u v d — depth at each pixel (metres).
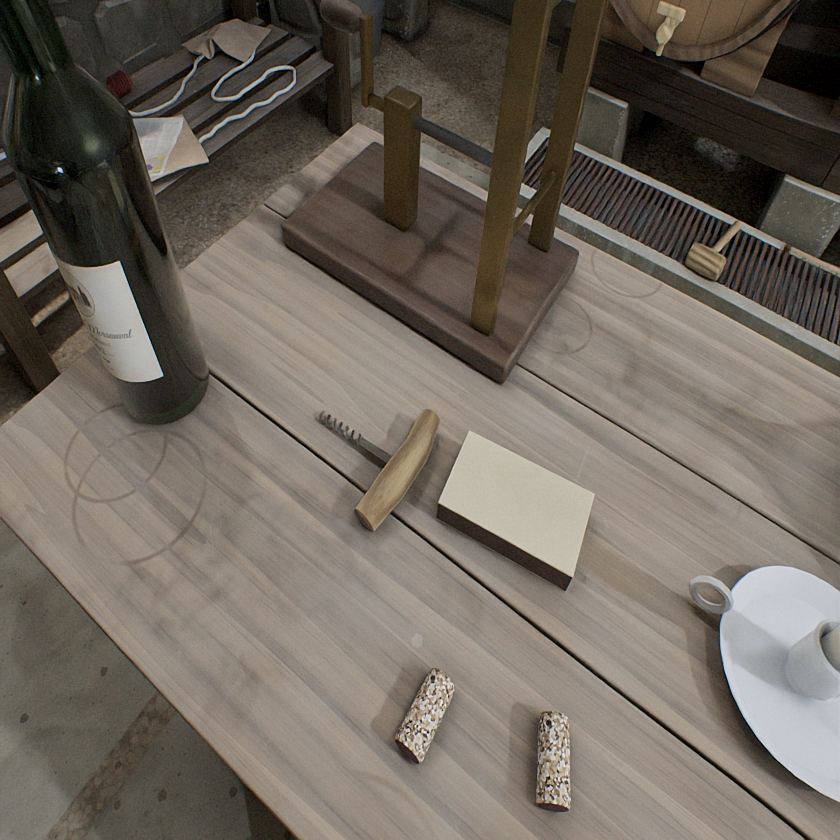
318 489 0.453
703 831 0.345
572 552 0.412
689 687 0.389
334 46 1.961
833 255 1.955
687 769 0.362
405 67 2.487
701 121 1.772
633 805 0.350
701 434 0.502
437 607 0.408
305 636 0.393
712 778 0.360
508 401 0.510
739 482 0.478
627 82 1.839
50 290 1.685
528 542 0.414
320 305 0.560
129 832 1.006
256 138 2.147
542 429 0.496
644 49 1.796
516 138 0.396
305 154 2.111
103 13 1.819
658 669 0.395
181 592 0.405
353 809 0.342
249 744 0.357
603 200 1.937
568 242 0.630
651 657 0.399
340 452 0.472
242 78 1.926
